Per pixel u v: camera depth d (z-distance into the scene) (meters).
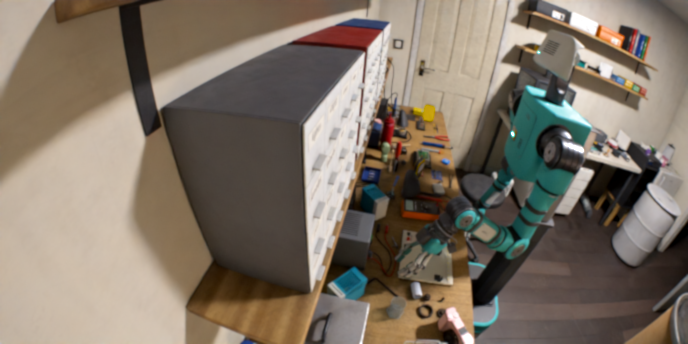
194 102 0.261
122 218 0.226
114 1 0.101
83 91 0.159
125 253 0.231
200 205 0.329
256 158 0.261
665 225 1.307
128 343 0.220
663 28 1.309
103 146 0.193
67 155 0.153
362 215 0.815
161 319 0.288
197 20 0.282
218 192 0.304
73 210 0.163
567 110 0.697
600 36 1.534
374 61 0.700
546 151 0.649
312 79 0.330
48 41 0.111
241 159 0.266
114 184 0.212
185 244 0.343
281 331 0.338
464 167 2.814
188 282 0.353
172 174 0.302
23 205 0.111
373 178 1.201
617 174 2.060
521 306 1.514
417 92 2.496
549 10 1.591
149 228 0.269
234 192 0.297
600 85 1.922
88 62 0.156
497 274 1.159
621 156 1.846
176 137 0.271
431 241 0.675
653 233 1.406
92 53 0.158
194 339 0.365
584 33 1.559
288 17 0.536
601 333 1.210
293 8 0.548
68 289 0.151
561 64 0.607
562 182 0.606
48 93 0.124
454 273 0.813
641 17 1.384
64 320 0.139
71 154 0.158
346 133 0.457
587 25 1.532
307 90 0.297
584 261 1.785
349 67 0.396
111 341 0.194
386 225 0.967
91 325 0.171
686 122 1.499
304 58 0.421
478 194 1.628
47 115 0.128
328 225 0.439
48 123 0.130
